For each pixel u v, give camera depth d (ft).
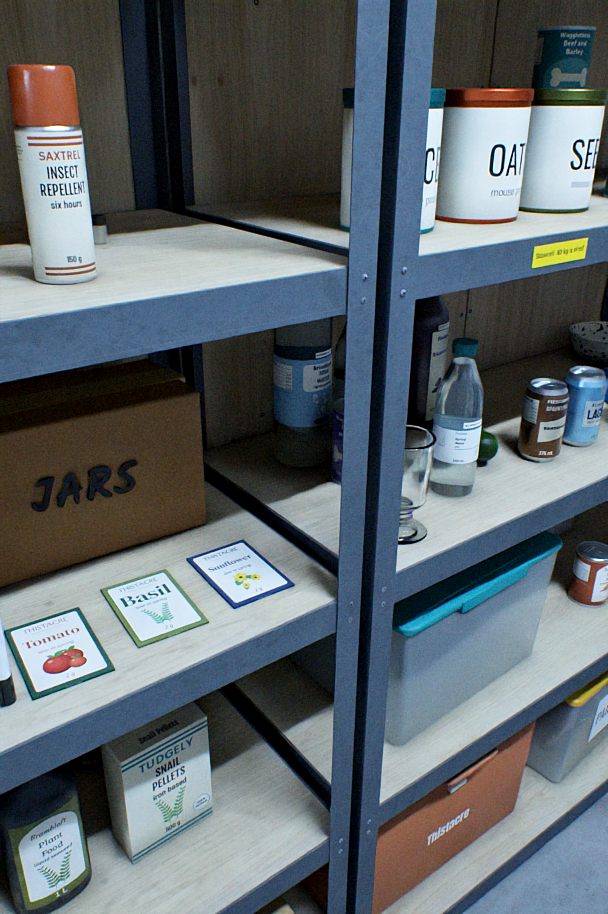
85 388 3.150
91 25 3.060
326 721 4.117
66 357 1.925
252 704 4.232
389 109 2.304
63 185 2.023
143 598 2.892
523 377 5.142
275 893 3.360
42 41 2.975
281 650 2.813
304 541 3.347
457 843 4.788
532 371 5.251
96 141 3.228
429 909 4.546
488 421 4.463
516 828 5.045
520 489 3.711
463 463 3.533
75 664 2.561
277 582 2.989
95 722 2.402
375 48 2.138
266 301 2.228
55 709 2.390
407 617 3.619
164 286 2.120
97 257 2.471
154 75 3.210
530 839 4.972
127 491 3.100
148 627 2.737
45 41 2.982
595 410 4.041
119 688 2.474
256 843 3.453
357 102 2.165
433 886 4.677
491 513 3.500
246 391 4.161
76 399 3.044
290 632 2.808
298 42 3.621
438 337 4.079
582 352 5.391
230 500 3.598
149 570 3.076
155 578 3.009
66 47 3.033
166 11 3.145
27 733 2.301
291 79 3.667
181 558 3.155
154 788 3.268
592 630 4.818
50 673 2.522
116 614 2.811
